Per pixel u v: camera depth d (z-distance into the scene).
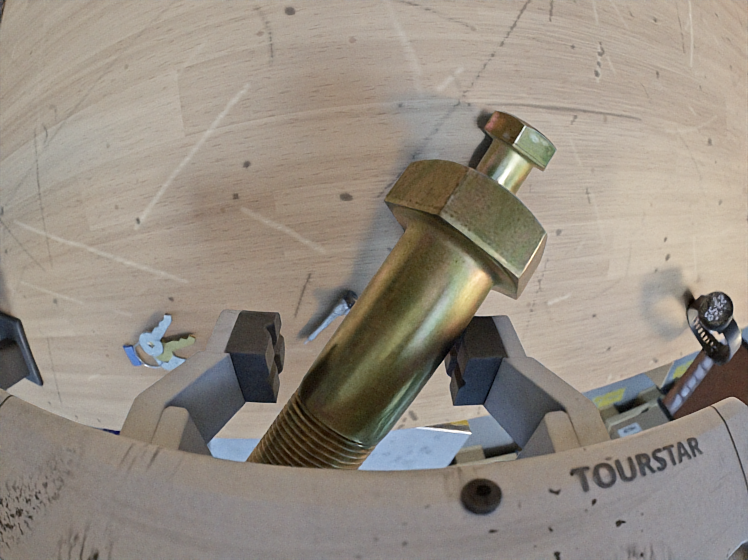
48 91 0.147
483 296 0.082
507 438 1.674
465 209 0.071
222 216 0.202
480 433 1.630
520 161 0.167
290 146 0.188
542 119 0.187
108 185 0.186
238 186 0.196
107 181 0.184
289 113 0.180
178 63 0.159
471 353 0.079
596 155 0.196
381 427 0.079
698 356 1.000
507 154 0.168
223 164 0.189
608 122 0.186
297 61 0.167
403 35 0.164
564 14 0.155
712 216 0.218
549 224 0.216
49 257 0.201
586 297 0.243
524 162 0.168
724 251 0.236
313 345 0.245
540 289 0.237
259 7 0.150
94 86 0.155
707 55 0.151
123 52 0.149
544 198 0.209
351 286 0.228
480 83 0.177
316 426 0.077
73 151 0.171
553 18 0.157
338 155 0.192
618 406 1.685
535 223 0.072
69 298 0.218
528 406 0.073
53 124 0.159
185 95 0.169
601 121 0.186
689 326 0.272
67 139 0.166
